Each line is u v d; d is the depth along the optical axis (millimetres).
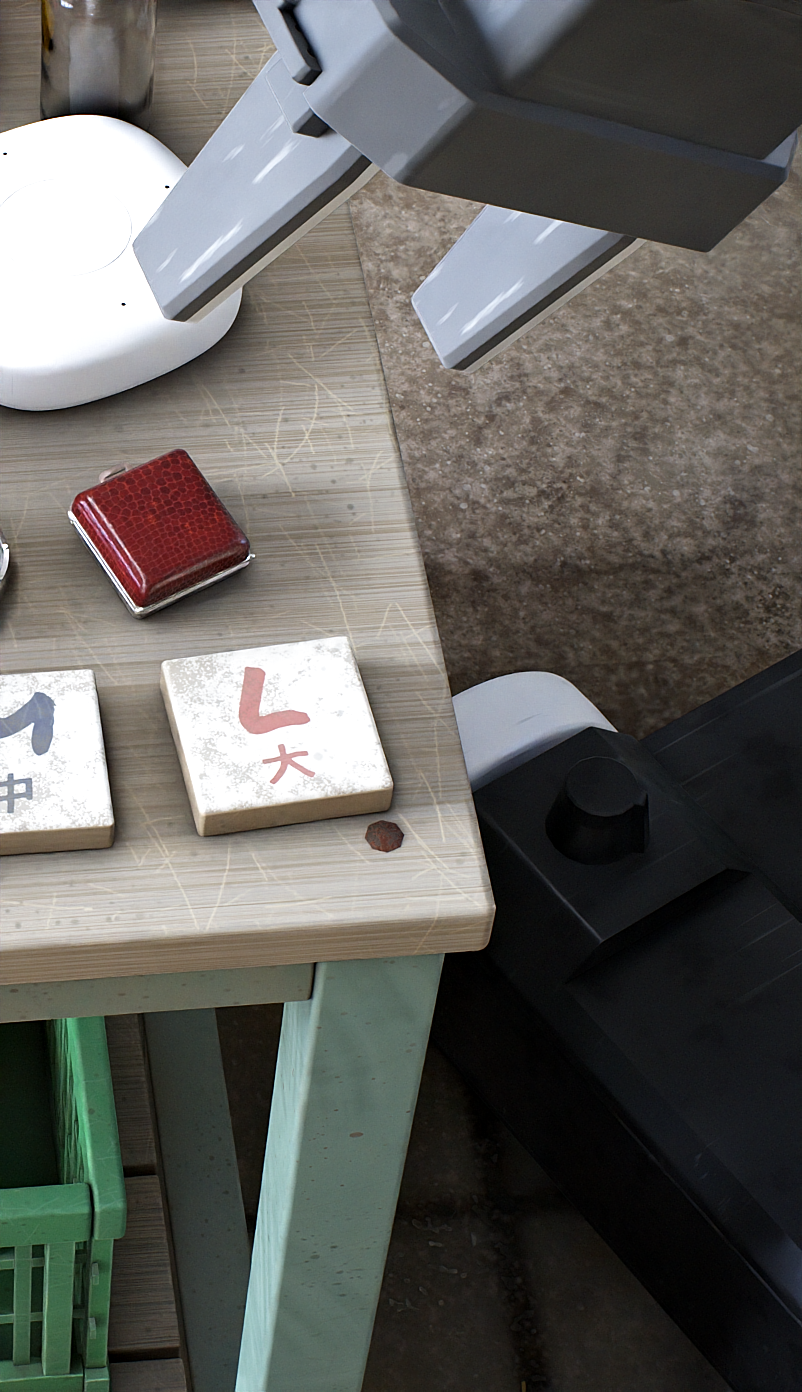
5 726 1072
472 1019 1797
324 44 635
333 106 635
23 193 1186
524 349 2243
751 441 2196
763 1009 1717
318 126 650
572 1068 1723
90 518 1112
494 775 1806
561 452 2190
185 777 1071
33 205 1183
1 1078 1667
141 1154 1658
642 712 2067
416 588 1124
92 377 1153
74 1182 1544
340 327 1193
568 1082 1734
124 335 1150
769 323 2257
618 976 1729
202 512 1114
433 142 633
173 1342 1599
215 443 1161
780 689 1865
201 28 1283
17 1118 1654
